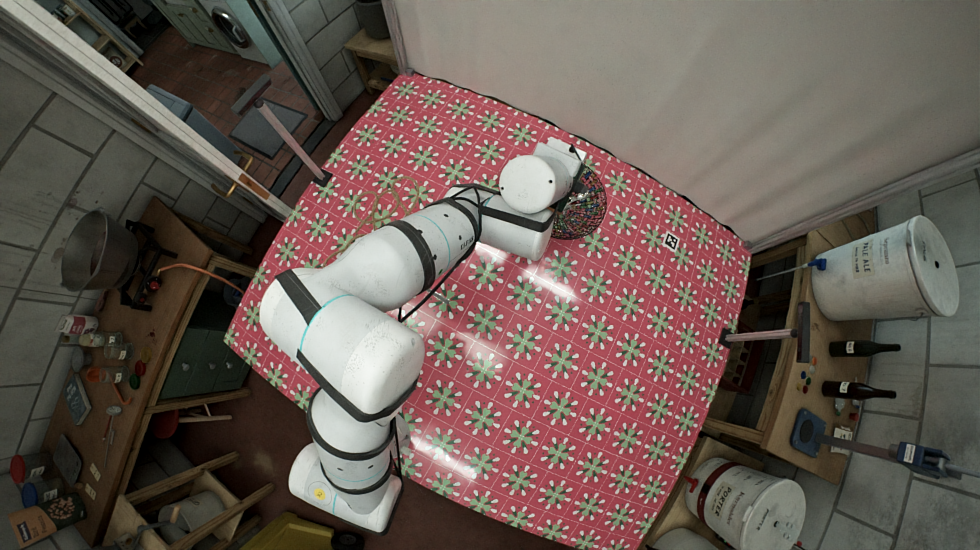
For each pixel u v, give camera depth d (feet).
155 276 2.623
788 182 2.180
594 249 3.196
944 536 1.142
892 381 2.238
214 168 2.483
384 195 3.257
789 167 2.057
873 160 1.428
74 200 2.110
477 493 2.649
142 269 2.633
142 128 2.576
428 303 3.031
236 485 4.630
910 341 2.182
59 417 2.320
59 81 1.502
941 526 1.197
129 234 2.371
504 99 3.531
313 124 6.426
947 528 1.151
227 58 7.117
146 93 1.217
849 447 1.932
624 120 2.898
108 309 2.733
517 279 3.105
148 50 7.497
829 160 1.706
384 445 1.068
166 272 2.890
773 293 5.071
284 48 4.231
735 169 2.535
